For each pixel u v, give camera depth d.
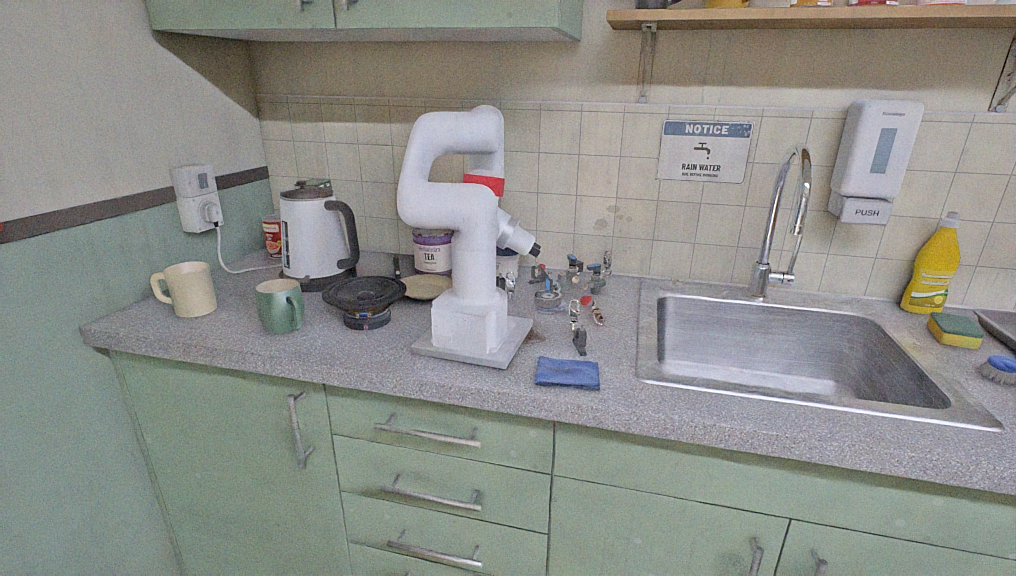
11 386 0.918
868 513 0.796
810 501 0.812
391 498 1.039
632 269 1.332
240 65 1.349
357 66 1.317
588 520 0.936
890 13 0.864
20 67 0.880
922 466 0.706
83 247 1.013
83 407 1.046
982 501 0.745
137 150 1.099
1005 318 1.086
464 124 0.972
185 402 1.082
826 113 1.102
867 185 1.051
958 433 0.747
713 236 1.252
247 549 1.223
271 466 1.092
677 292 1.222
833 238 1.189
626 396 0.822
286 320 0.988
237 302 1.140
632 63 1.163
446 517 1.022
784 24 0.985
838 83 1.084
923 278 1.114
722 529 0.873
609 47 1.162
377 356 0.928
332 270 1.212
